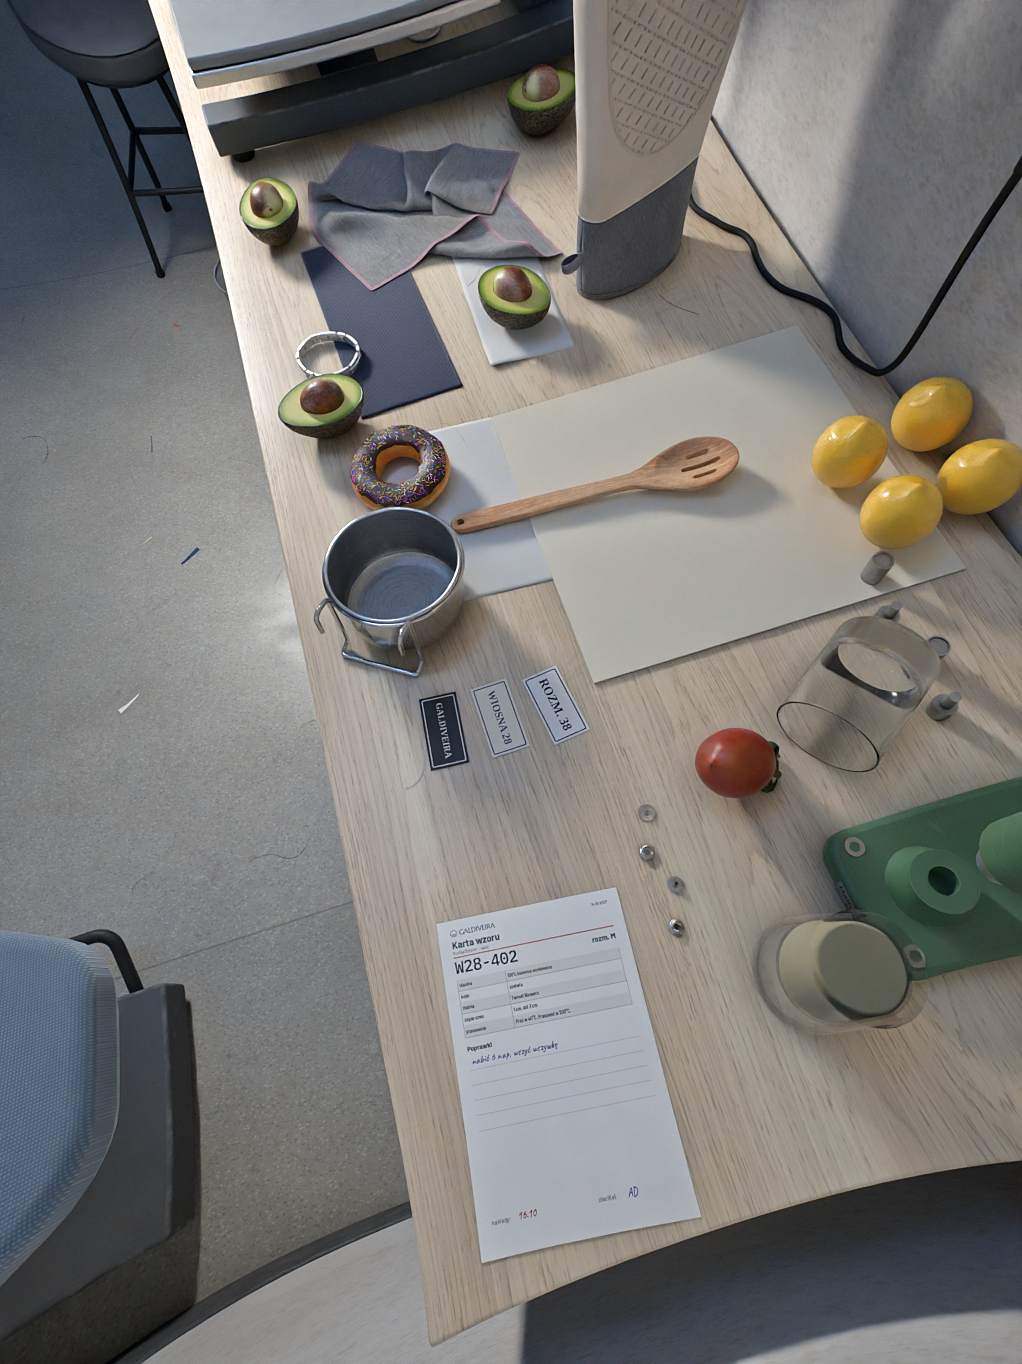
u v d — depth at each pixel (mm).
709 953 553
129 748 1550
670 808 601
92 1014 506
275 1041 1288
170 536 1779
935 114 676
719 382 785
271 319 890
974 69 646
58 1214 474
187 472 1860
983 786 588
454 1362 606
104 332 2100
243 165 1016
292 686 1579
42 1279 1115
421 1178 510
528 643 677
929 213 691
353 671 680
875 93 730
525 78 949
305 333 876
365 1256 981
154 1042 1213
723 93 951
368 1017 1291
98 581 1740
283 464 794
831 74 777
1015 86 619
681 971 550
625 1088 521
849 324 819
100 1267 1109
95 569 1756
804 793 597
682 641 661
